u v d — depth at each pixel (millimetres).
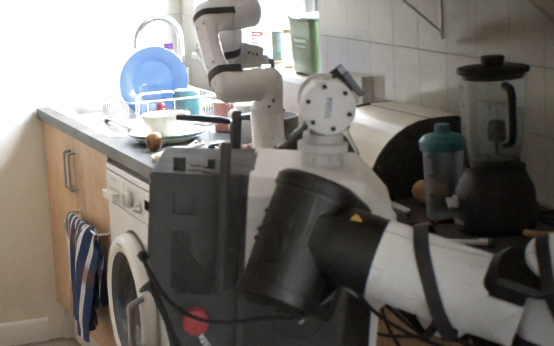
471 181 3071
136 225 4472
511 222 3040
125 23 5752
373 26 4086
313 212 1655
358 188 1787
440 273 1609
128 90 5070
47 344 5801
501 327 1599
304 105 1832
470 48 3567
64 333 5870
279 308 1681
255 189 1796
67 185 5408
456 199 3093
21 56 5669
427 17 3767
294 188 1667
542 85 3271
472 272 1604
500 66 3039
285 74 4723
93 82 5756
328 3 4372
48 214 5792
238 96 3594
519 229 3047
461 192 3088
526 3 3298
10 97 5683
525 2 3302
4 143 5705
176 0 5789
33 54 5679
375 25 4073
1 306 5802
